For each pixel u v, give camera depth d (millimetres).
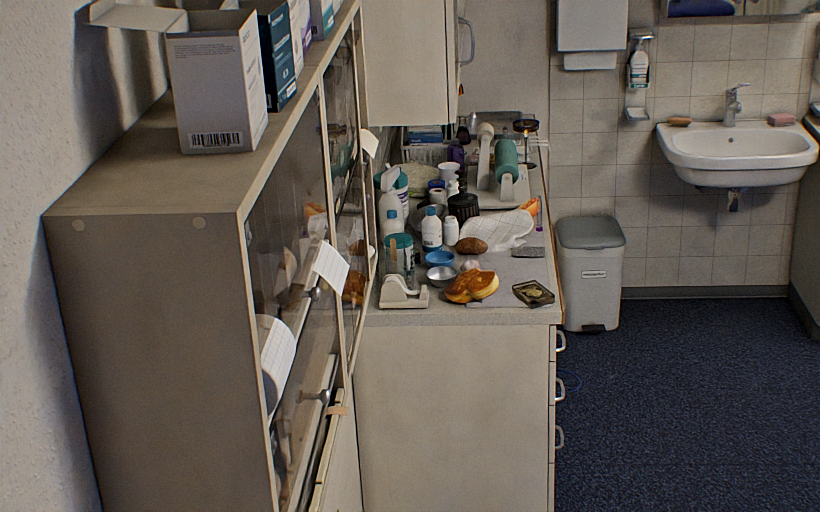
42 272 948
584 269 4478
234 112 1062
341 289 1406
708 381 4200
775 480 3605
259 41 1135
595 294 4532
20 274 903
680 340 4509
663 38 4368
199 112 1062
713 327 4600
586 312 4571
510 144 3743
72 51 1024
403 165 3919
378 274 3139
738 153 4415
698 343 4479
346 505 2856
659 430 3906
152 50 1268
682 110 4492
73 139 1023
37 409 933
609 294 4531
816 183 4353
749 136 4391
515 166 3559
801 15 4297
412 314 2899
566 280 4517
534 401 2995
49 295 962
